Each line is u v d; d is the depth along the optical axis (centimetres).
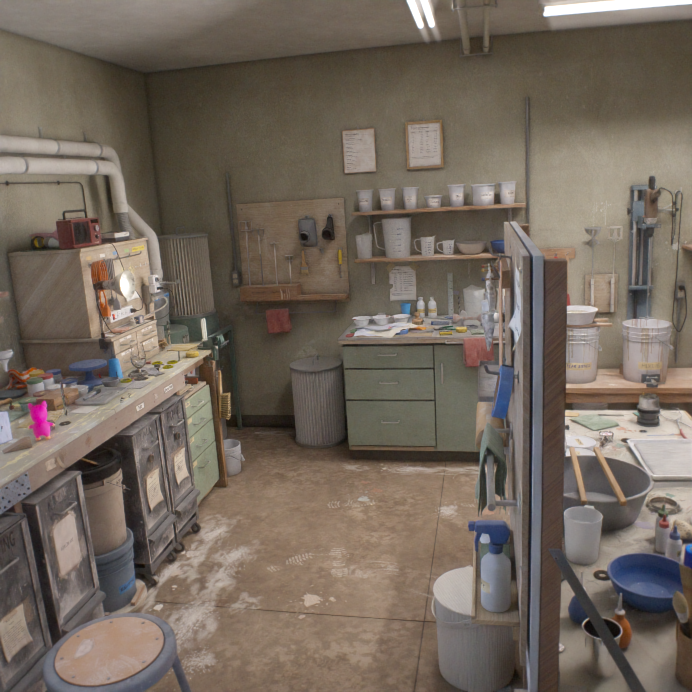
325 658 264.2
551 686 131.4
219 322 522.2
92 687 169.0
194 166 497.3
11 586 221.5
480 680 238.9
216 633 283.6
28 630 229.1
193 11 335.7
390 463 449.4
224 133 487.1
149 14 335.1
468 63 443.3
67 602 255.5
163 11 331.6
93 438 275.9
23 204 357.4
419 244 477.6
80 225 341.5
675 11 390.0
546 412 119.0
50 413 289.1
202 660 266.9
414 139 459.5
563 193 450.3
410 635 274.7
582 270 459.3
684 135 427.0
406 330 430.3
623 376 446.8
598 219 449.6
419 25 358.6
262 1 326.7
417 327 440.7
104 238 371.3
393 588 308.4
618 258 452.8
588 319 432.8
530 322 122.2
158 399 332.1
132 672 173.5
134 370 350.3
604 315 463.3
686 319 452.9
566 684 135.2
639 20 410.2
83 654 181.4
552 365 116.9
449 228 470.8
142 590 304.5
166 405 337.9
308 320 507.3
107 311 344.9
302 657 265.6
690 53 415.3
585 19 401.9
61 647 184.9
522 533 125.1
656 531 181.3
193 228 508.7
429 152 459.6
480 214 464.4
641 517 199.7
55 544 249.1
